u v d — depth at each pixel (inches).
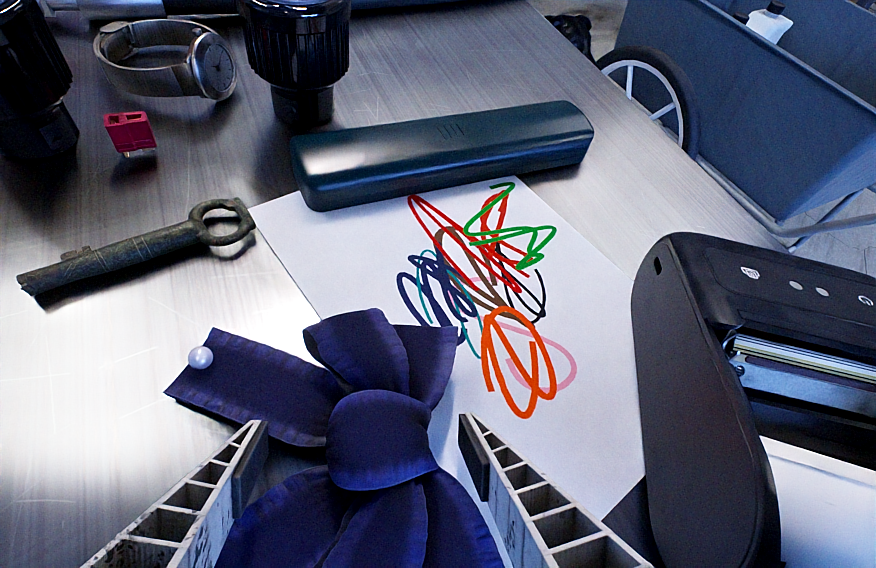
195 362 5.87
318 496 5.23
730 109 48.93
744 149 49.08
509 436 6.34
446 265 7.96
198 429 5.83
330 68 8.67
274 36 7.93
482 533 4.97
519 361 7.05
